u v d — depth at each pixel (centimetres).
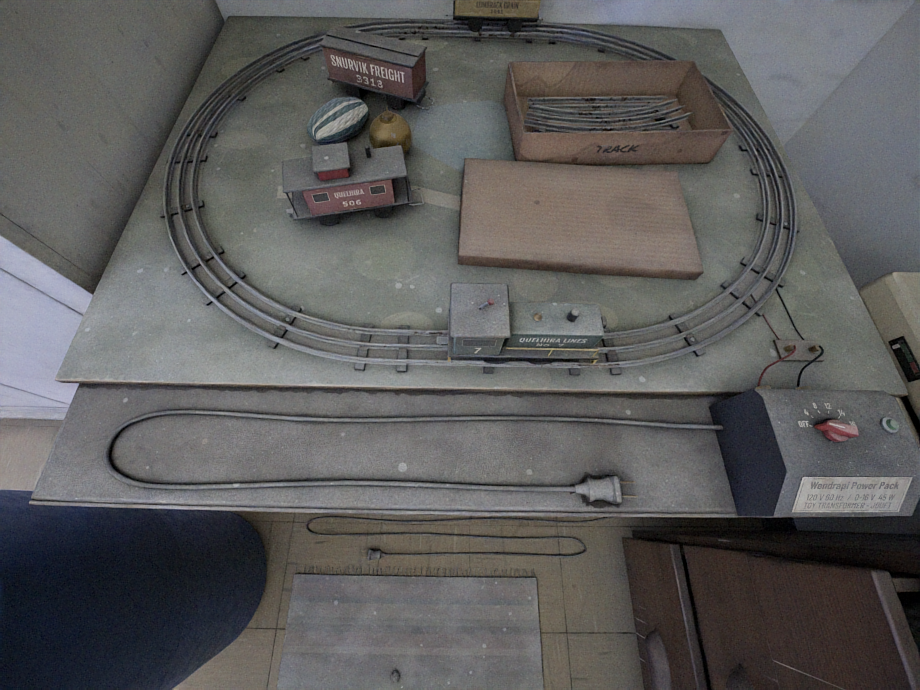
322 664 86.2
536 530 99.1
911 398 50.4
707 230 51.3
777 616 43.0
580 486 37.5
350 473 38.7
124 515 57.1
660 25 73.4
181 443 39.6
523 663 86.9
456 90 63.1
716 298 45.5
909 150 69.4
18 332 58.0
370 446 39.8
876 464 32.5
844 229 81.4
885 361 43.5
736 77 66.2
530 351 38.1
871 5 69.2
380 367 42.3
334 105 53.7
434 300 46.0
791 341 44.1
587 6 70.9
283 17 71.8
